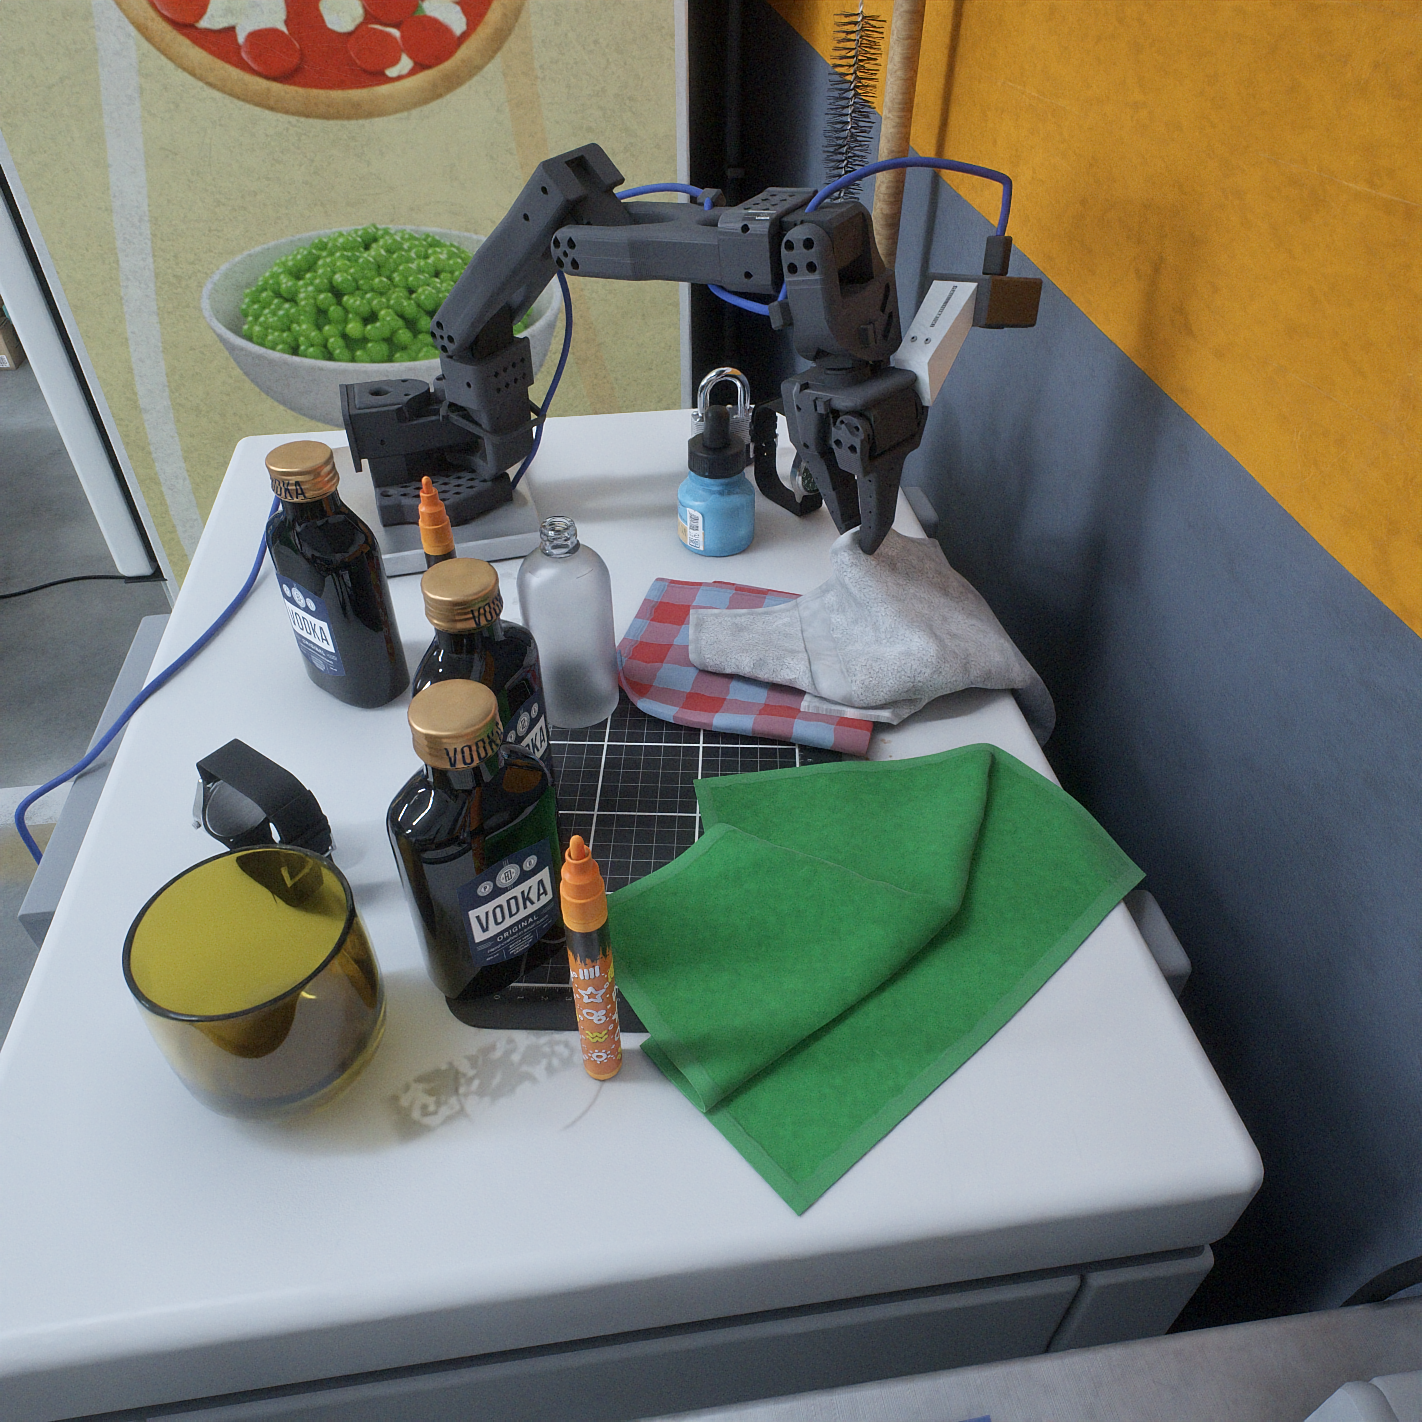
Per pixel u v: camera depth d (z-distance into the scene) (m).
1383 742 0.439
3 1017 1.443
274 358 1.329
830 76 1.168
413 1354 0.397
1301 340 0.465
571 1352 0.427
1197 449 0.549
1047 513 0.730
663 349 1.389
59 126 1.143
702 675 0.609
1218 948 0.572
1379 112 0.411
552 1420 0.462
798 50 1.298
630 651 0.629
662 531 0.736
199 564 0.706
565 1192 0.398
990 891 0.502
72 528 2.348
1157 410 0.583
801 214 0.505
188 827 0.533
